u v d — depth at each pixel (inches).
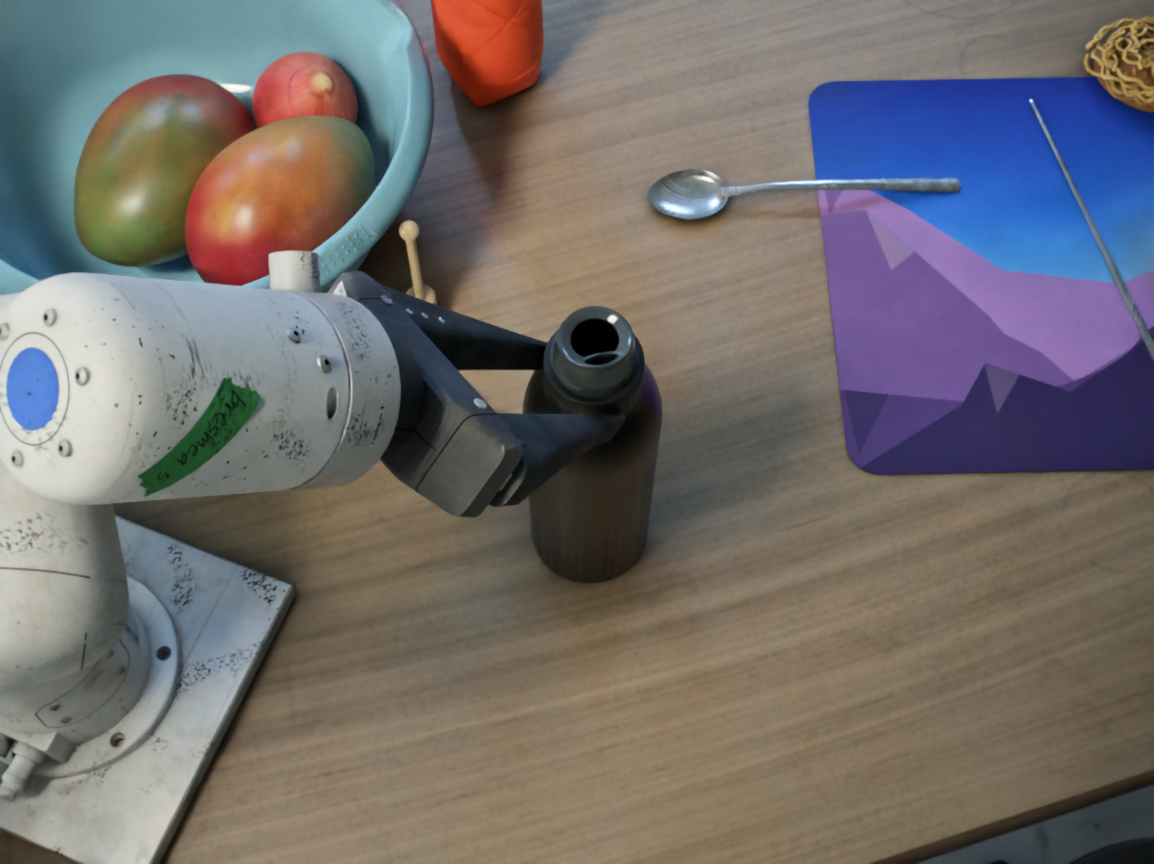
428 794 32.84
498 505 23.19
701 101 40.98
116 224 35.06
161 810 32.06
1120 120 40.69
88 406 17.08
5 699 28.44
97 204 35.12
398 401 21.10
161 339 17.54
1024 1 42.54
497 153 40.21
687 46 41.80
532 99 40.99
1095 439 36.55
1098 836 61.72
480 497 22.67
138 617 33.51
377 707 33.67
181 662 33.47
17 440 17.77
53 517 19.15
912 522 35.65
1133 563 35.23
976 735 33.45
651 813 32.68
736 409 36.93
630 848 32.36
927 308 38.12
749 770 33.09
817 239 39.07
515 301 38.23
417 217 39.32
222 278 33.96
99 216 35.11
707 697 33.80
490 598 34.79
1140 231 39.15
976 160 40.10
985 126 40.59
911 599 34.82
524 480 22.96
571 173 39.94
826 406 36.98
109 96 39.71
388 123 37.31
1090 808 62.21
